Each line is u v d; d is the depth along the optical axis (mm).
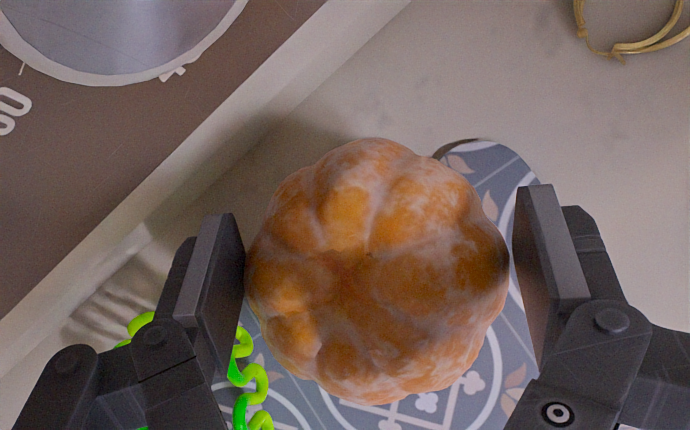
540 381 92
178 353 119
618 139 164
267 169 203
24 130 145
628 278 166
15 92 135
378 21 179
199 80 157
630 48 159
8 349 229
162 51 116
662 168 161
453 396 185
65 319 241
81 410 117
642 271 165
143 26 109
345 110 191
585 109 166
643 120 162
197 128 175
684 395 96
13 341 225
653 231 163
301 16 155
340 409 199
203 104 165
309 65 175
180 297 132
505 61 173
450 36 178
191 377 114
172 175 188
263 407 209
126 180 177
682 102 158
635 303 166
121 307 230
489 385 181
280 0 148
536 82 170
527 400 89
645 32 160
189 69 153
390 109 186
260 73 168
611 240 167
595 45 164
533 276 123
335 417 200
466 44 176
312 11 155
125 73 116
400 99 185
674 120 159
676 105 159
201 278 135
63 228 181
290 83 178
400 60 184
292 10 152
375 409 195
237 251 156
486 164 175
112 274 229
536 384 91
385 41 185
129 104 153
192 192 206
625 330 99
